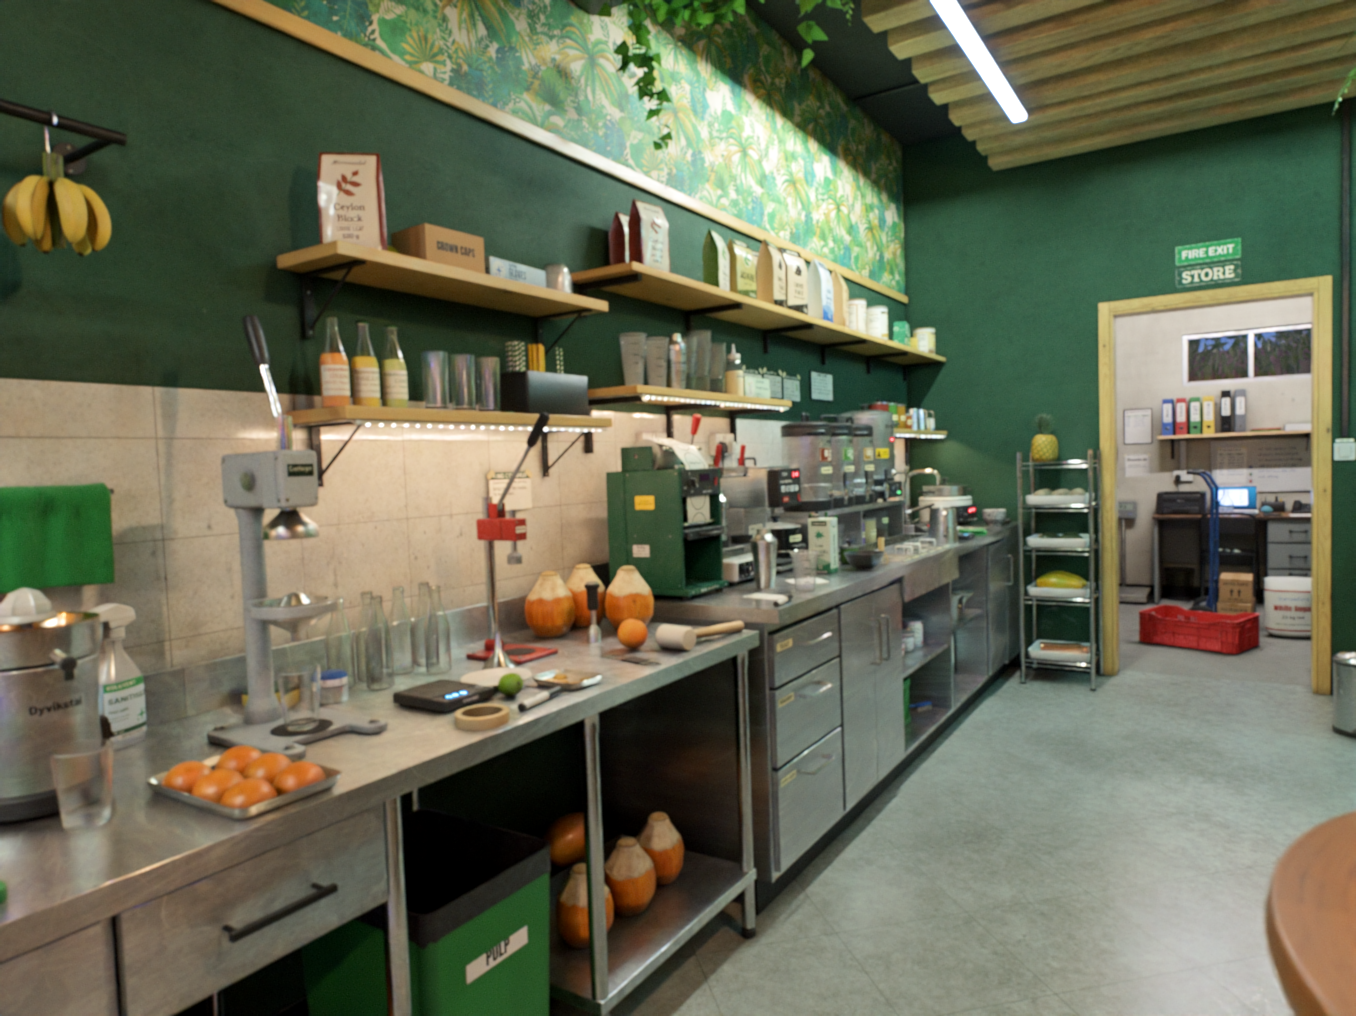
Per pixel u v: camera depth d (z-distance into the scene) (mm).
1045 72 3791
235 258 1832
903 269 5540
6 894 970
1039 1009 2039
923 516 5235
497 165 2485
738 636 2306
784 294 3597
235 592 1830
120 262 1642
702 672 2554
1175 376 7611
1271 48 3637
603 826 2796
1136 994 2082
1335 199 4360
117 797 1276
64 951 969
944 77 3942
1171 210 4745
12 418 1497
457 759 1451
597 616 2513
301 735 1498
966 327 5372
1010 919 2438
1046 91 4013
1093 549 4701
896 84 4613
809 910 2527
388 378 2011
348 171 1899
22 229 1368
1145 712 4315
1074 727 4120
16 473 1501
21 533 1440
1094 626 4724
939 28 3391
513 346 2372
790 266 3642
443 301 2314
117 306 1638
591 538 2844
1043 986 2126
